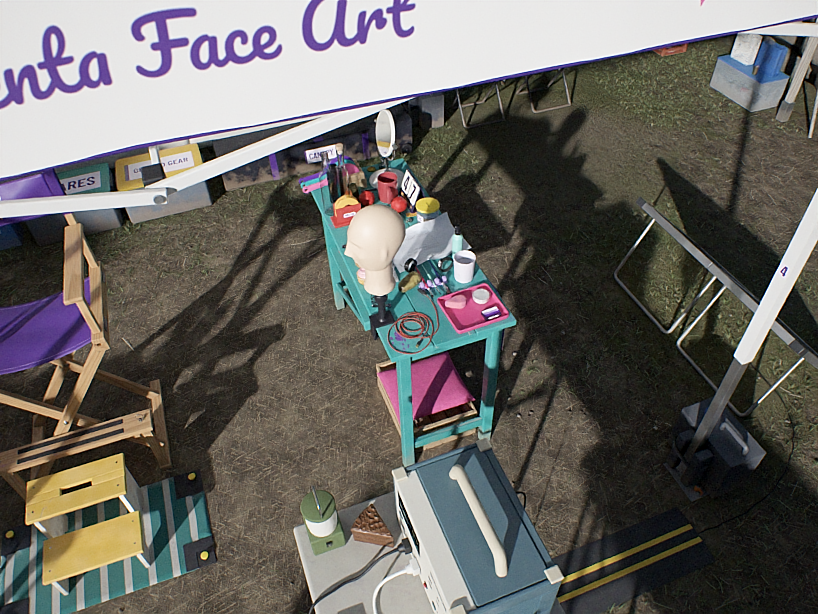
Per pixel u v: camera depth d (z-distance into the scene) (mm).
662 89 4758
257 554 2328
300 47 824
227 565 2301
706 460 2326
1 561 2325
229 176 3879
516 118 4505
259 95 846
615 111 4539
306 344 3051
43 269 3504
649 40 1011
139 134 824
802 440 2590
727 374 2074
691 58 5117
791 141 4203
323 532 1501
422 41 878
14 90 735
